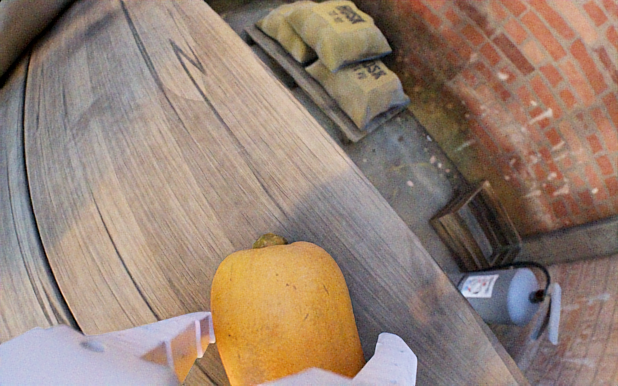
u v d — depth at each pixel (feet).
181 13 0.374
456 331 0.426
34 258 0.170
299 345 0.194
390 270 0.409
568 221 3.648
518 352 3.249
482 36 2.896
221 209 0.338
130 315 0.247
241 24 4.090
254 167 0.370
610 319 2.187
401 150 4.614
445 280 0.442
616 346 1.793
